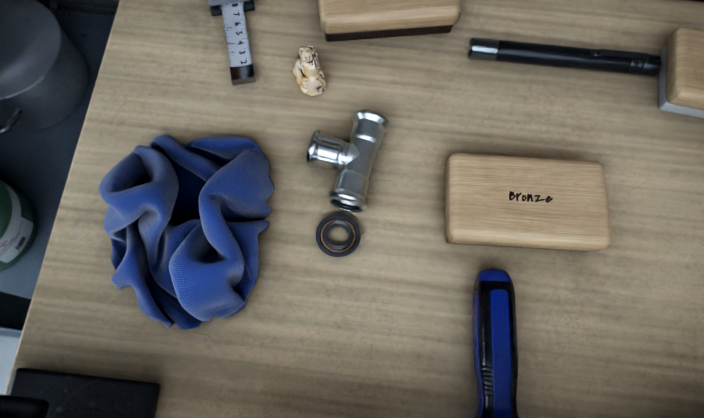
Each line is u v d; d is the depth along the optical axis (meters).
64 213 0.413
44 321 0.387
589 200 0.388
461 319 0.393
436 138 0.440
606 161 0.436
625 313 0.396
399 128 0.442
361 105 0.448
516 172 0.394
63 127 0.678
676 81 0.426
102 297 0.393
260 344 0.385
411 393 0.376
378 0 0.441
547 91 0.456
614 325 0.393
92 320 0.388
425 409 0.373
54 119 0.666
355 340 0.387
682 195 0.427
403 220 0.416
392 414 0.371
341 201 0.416
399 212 0.418
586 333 0.391
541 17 0.480
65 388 0.362
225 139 0.412
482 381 0.359
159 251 0.384
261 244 0.408
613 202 0.424
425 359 0.383
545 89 0.456
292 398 0.373
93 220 0.412
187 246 0.352
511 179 0.392
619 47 0.471
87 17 0.732
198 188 0.420
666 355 0.387
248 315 0.391
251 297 0.395
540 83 0.458
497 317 0.366
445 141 0.439
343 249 0.403
